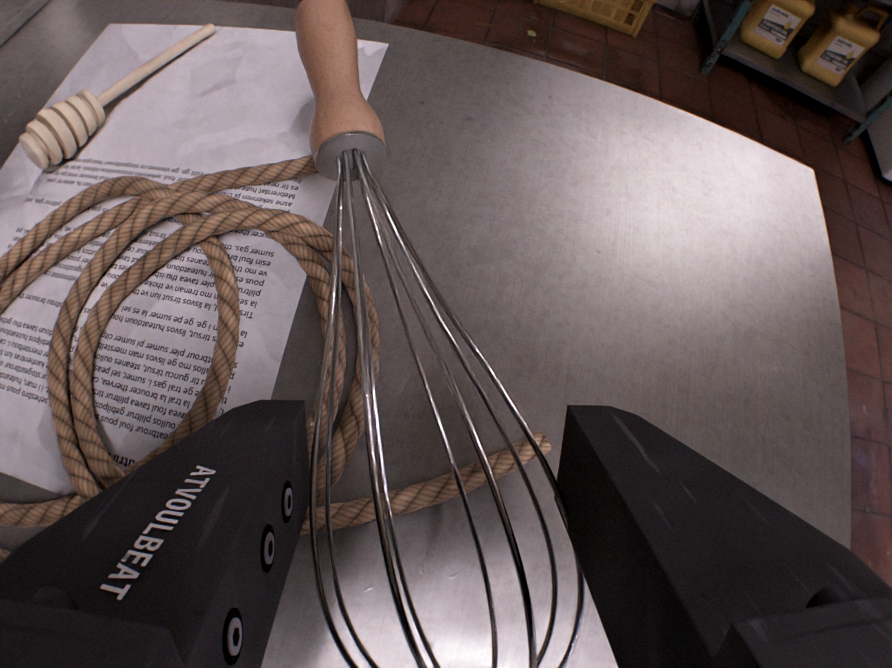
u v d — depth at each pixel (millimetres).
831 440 236
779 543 67
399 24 1506
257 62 284
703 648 51
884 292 1372
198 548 65
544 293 245
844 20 1347
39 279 214
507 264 249
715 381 240
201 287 224
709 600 58
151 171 245
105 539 63
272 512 86
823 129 1661
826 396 246
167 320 216
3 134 245
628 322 245
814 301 270
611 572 83
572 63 1533
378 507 95
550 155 281
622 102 309
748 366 246
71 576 55
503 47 1518
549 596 193
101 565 58
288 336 221
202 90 271
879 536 1049
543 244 256
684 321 250
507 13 1604
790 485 223
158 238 231
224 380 202
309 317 226
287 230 223
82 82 266
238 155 255
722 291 261
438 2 1581
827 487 225
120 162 245
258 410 107
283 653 172
